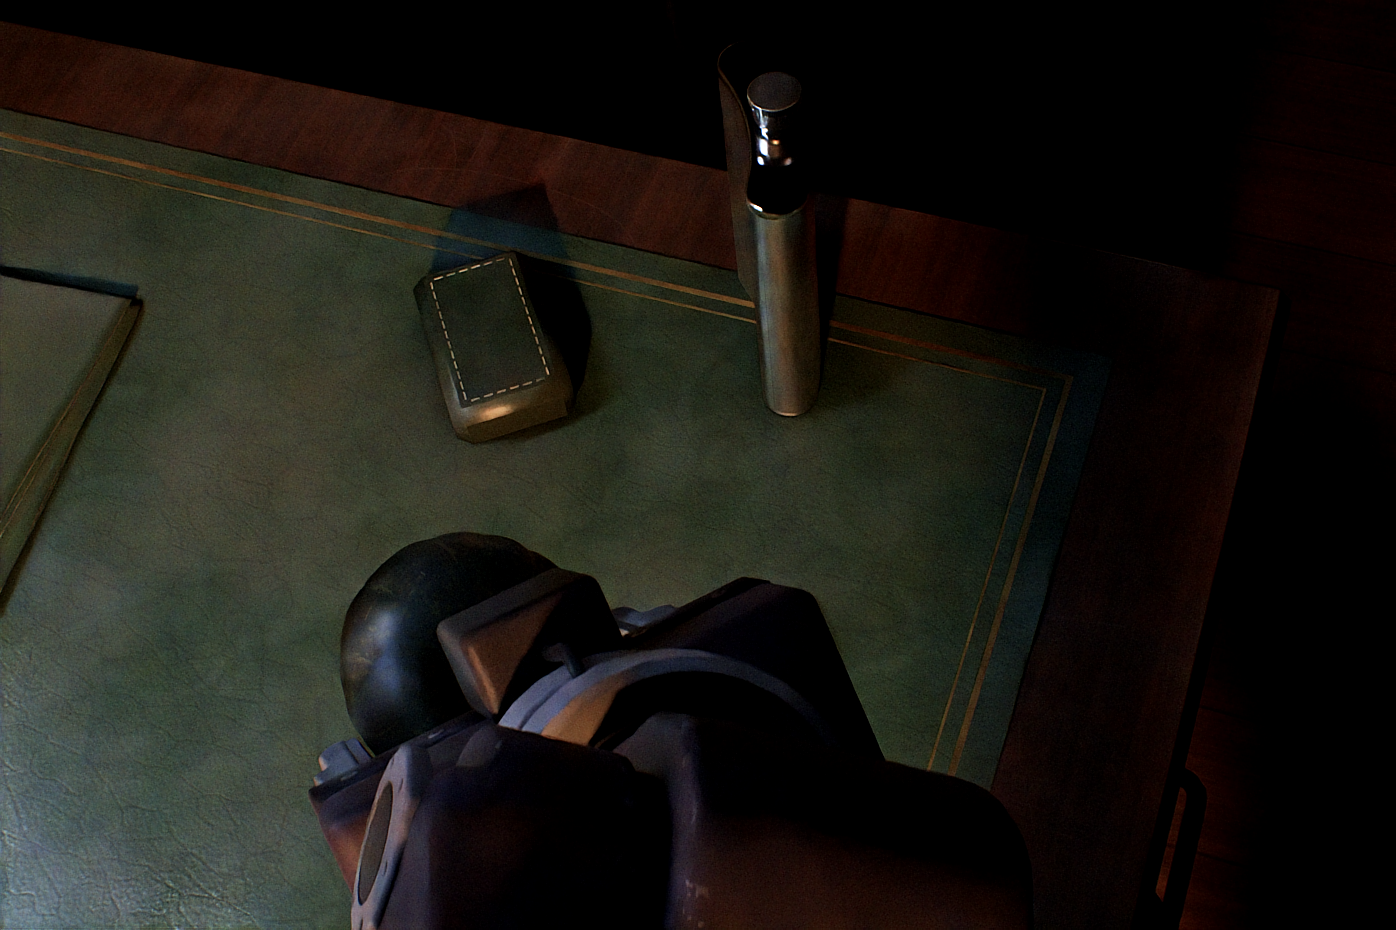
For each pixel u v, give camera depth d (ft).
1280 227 6.507
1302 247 6.451
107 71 3.264
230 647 2.610
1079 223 6.593
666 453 2.722
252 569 2.677
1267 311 2.768
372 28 5.873
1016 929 0.832
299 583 2.657
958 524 2.614
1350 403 6.090
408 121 3.132
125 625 2.645
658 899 0.812
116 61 3.275
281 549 2.691
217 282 2.974
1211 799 5.402
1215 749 5.484
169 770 2.515
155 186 3.100
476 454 2.750
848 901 0.805
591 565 2.631
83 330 2.913
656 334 2.840
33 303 2.959
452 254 2.962
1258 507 5.911
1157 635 2.497
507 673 1.247
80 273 3.011
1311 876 5.251
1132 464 2.645
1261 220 6.530
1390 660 5.586
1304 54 6.937
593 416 2.769
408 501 2.716
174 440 2.813
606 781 0.828
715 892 0.789
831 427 2.721
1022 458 2.663
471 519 2.690
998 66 7.035
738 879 0.794
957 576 2.570
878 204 2.944
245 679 2.581
